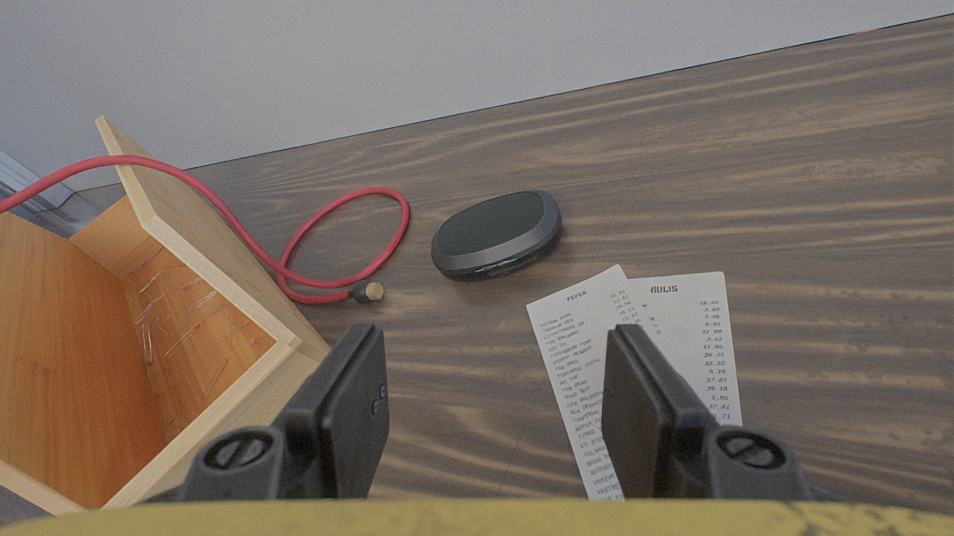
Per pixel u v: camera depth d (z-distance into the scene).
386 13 0.373
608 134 0.332
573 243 0.280
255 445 0.070
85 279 0.406
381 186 0.408
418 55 0.396
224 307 0.368
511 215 0.277
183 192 0.398
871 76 0.272
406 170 0.408
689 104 0.318
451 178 0.373
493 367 0.247
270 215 0.454
